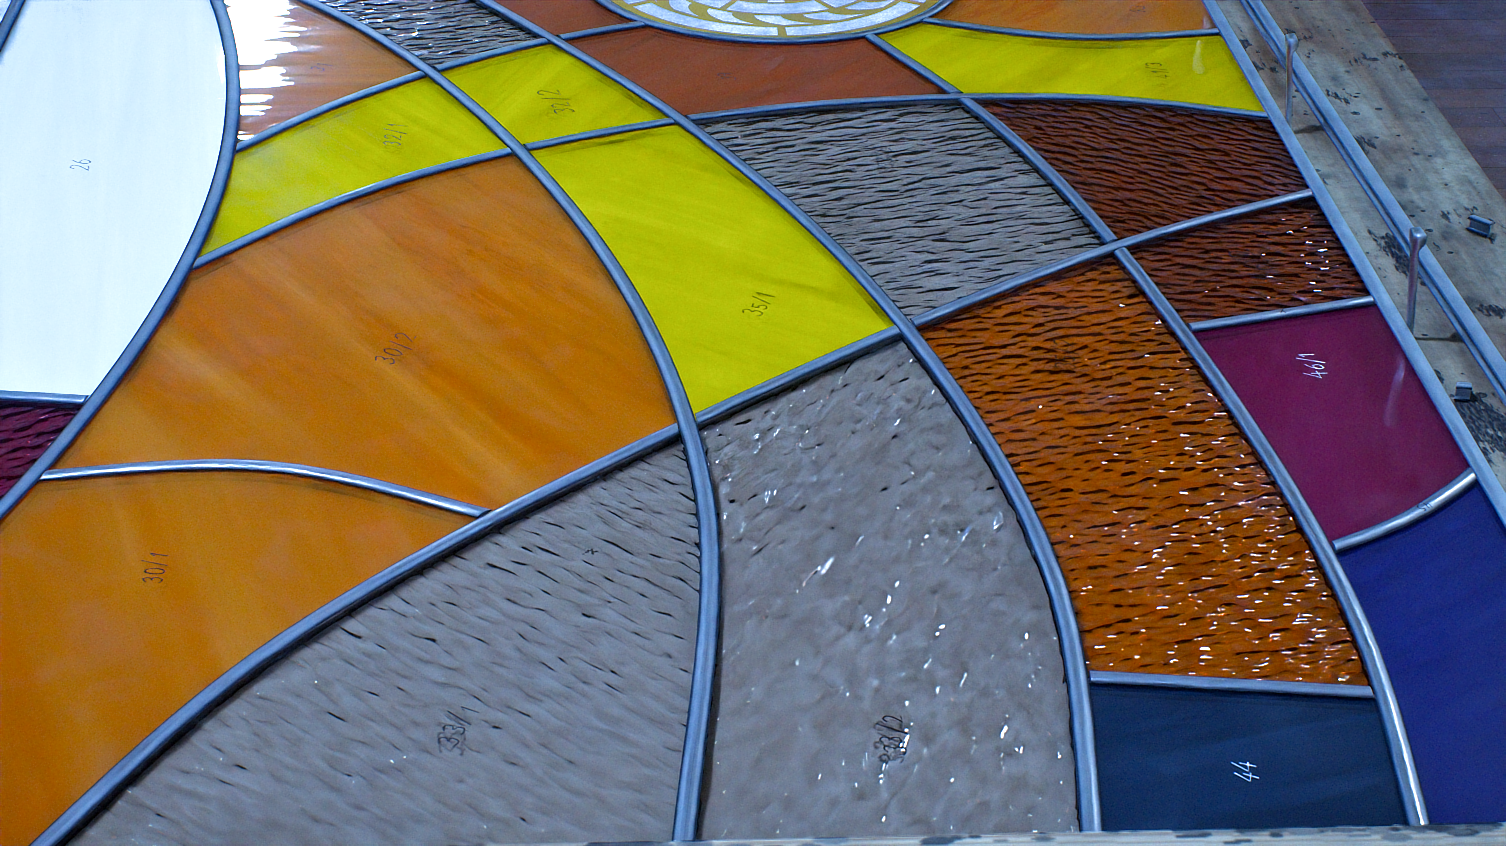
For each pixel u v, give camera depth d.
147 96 1.192
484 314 1.016
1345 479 0.920
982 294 1.032
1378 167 1.158
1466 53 3.362
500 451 0.927
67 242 1.063
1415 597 0.857
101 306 1.016
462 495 0.901
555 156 1.143
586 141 1.157
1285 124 1.180
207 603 0.842
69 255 1.053
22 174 1.118
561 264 1.054
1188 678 0.812
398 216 1.089
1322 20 1.309
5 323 1.003
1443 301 1.045
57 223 1.078
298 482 0.907
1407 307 1.015
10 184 1.109
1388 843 0.724
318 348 0.990
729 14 1.291
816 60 1.242
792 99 1.201
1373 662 0.821
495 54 1.237
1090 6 1.308
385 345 0.993
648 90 1.207
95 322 1.005
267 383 0.966
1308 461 0.930
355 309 1.018
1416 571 0.870
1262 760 0.781
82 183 1.111
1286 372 0.986
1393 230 1.100
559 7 1.295
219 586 0.851
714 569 0.860
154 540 0.874
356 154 1.141
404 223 1.084
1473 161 1.165
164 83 1.205
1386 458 0.933
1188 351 0.997
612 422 0.946
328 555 0.868
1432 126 1.198
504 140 1.152
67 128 1.160
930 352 0.991
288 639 0.822
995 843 0.721
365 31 1.258
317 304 1.021
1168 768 0.776
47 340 0.992
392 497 0.900
